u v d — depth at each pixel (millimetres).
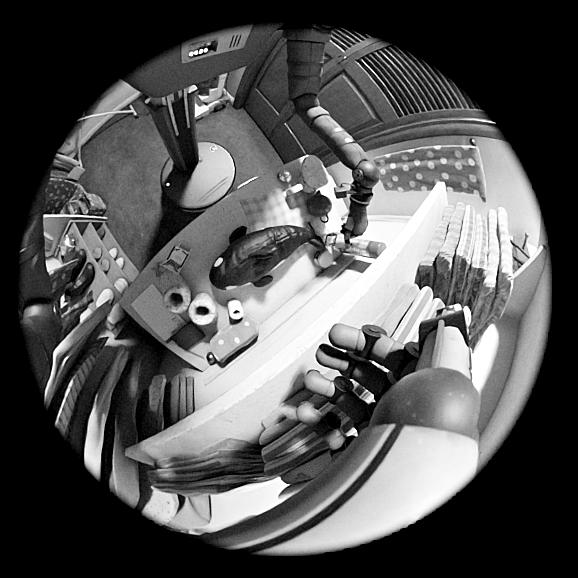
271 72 342
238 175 1075
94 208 479
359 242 499
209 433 113
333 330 76
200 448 118
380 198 698
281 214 506
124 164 572
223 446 116
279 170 449
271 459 88
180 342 474
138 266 952
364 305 136
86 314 456
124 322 627
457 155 170
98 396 127
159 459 98
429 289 111
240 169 1060
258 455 138
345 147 263
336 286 564
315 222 569
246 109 793
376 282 133
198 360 546
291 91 196
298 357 120
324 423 66
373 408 61
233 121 838
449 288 143
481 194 176
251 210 462
